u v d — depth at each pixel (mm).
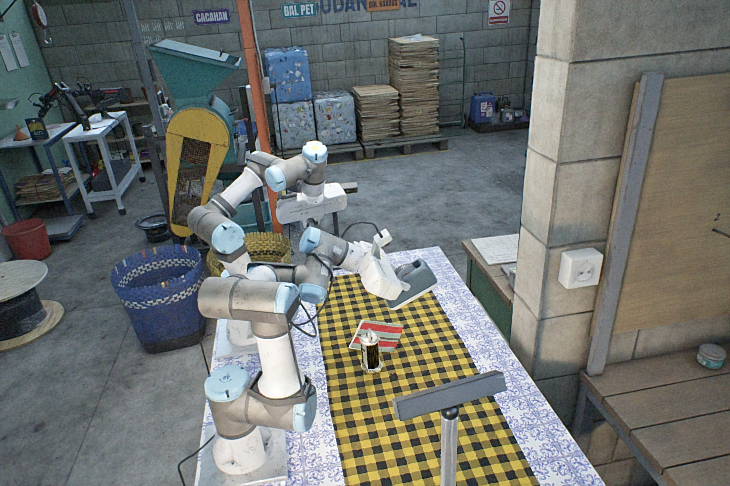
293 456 1084
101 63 5816
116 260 3943
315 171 1245
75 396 2592
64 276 3763
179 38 5843
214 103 3329
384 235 1142
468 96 6780
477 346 1370
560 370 1396
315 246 1091
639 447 1182
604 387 1333
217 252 1170
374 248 1153
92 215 4724
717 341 1459
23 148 4978
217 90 6174
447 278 1693
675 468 1106
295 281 1069
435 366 1307
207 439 1125
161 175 3297
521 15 6425
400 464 1048
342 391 1249
